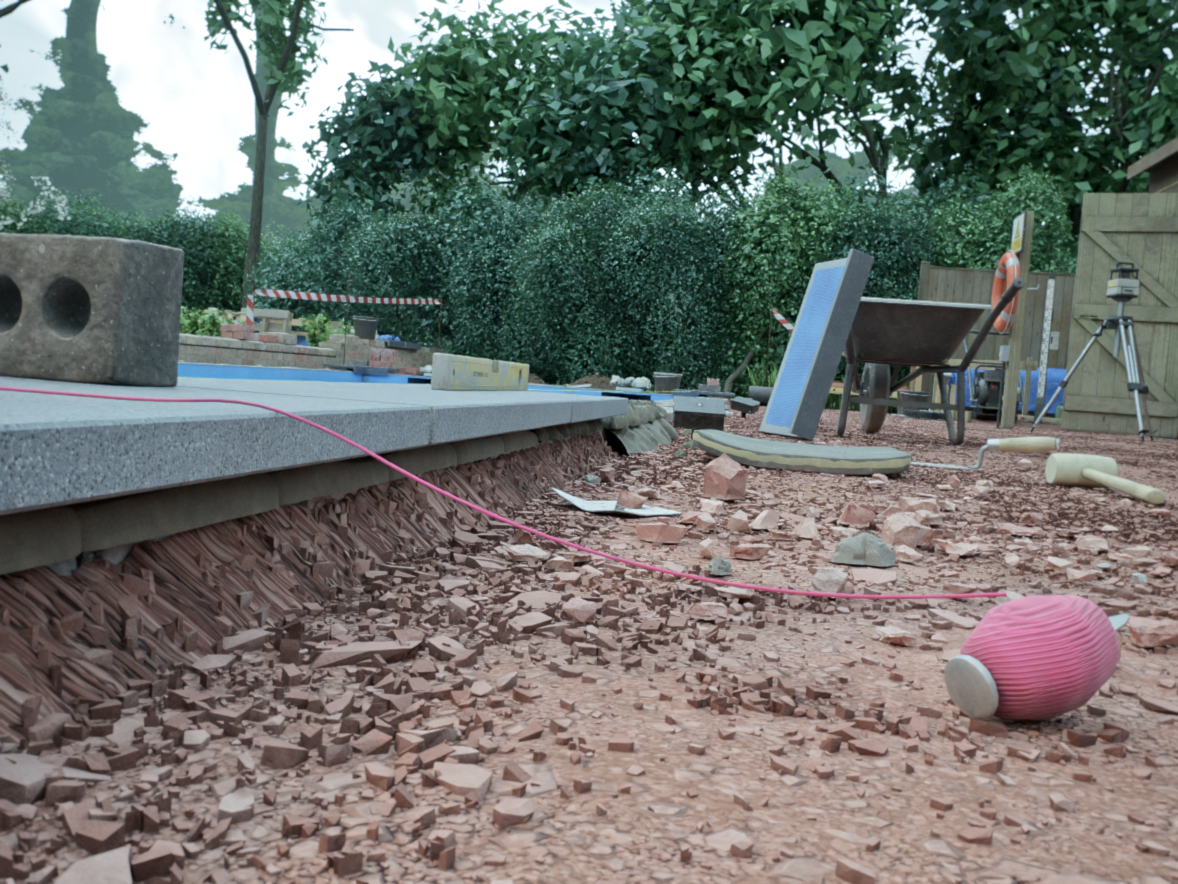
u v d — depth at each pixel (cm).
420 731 40.7
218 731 39.6
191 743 38.2
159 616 49.1
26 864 29.6
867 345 390.8
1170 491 220.2
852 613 71.3
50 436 37.2
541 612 63.8
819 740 44.3
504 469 119.7
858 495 159.7
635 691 49.0
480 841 32.6
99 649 43.7
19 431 35.6
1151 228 883.1
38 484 36.8
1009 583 88.4
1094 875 32.8
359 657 51.3
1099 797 40.1
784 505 138.3
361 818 33.7
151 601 49.4
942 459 283.0
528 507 114.3
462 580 70.7
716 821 35.0
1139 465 337.0
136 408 49.4
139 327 75.7
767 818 35.5
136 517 49.3
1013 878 32.4
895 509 128.8
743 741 43.2
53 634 42.7
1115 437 779.8
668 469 178.9
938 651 61.5
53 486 37.6
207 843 31.2
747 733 44.2
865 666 56.5
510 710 45.1
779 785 38.7
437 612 63.7
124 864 28.5
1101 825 37.2
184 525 53.2
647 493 131.2
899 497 146.5
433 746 40.7
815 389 332.3
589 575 76.2
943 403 398.9
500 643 57.2
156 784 34.9
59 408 45.3
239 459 51.0
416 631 56.9
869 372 451.0
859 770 41.0
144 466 43.1
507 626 60.5
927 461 263.6
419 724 42.9
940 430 614.3
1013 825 36.3
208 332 996.8
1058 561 96.0
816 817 36.1
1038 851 34.6
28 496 36.3
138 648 46.8
